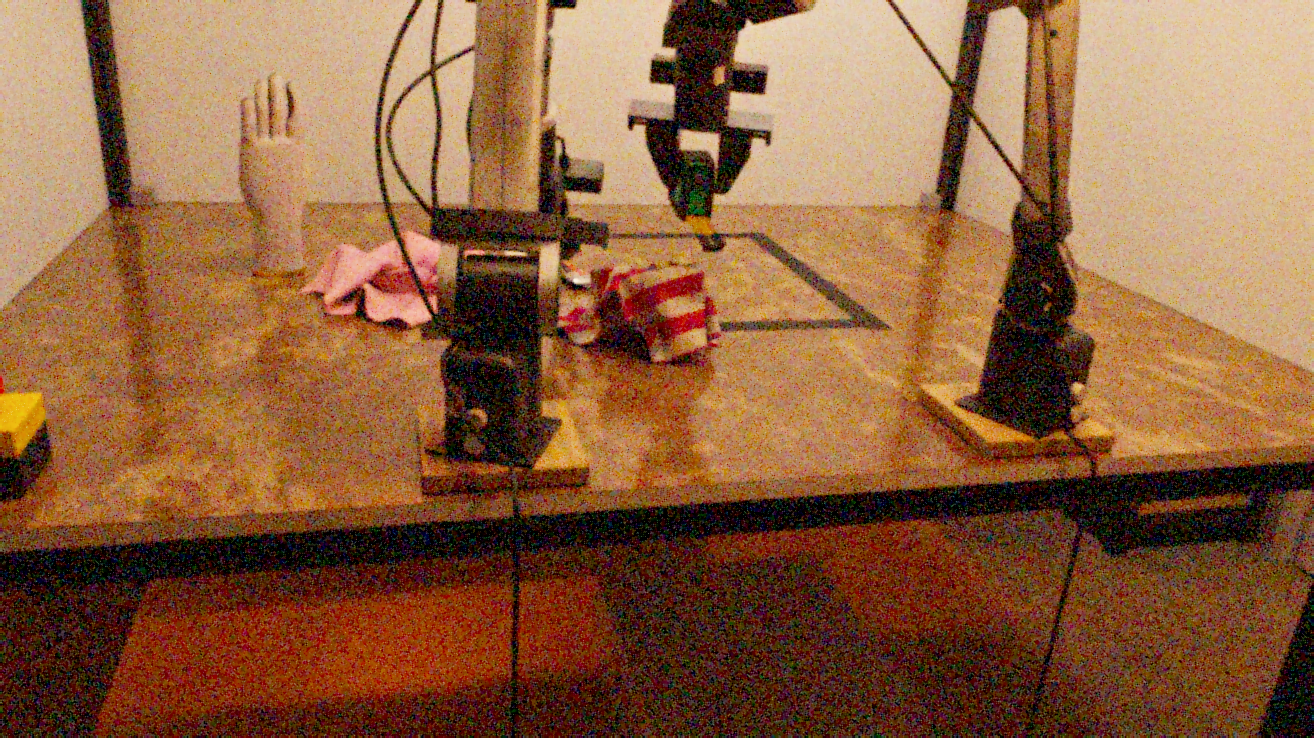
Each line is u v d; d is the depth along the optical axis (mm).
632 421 917
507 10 764
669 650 1361
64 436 823
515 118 768
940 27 1756
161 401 895
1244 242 1237
